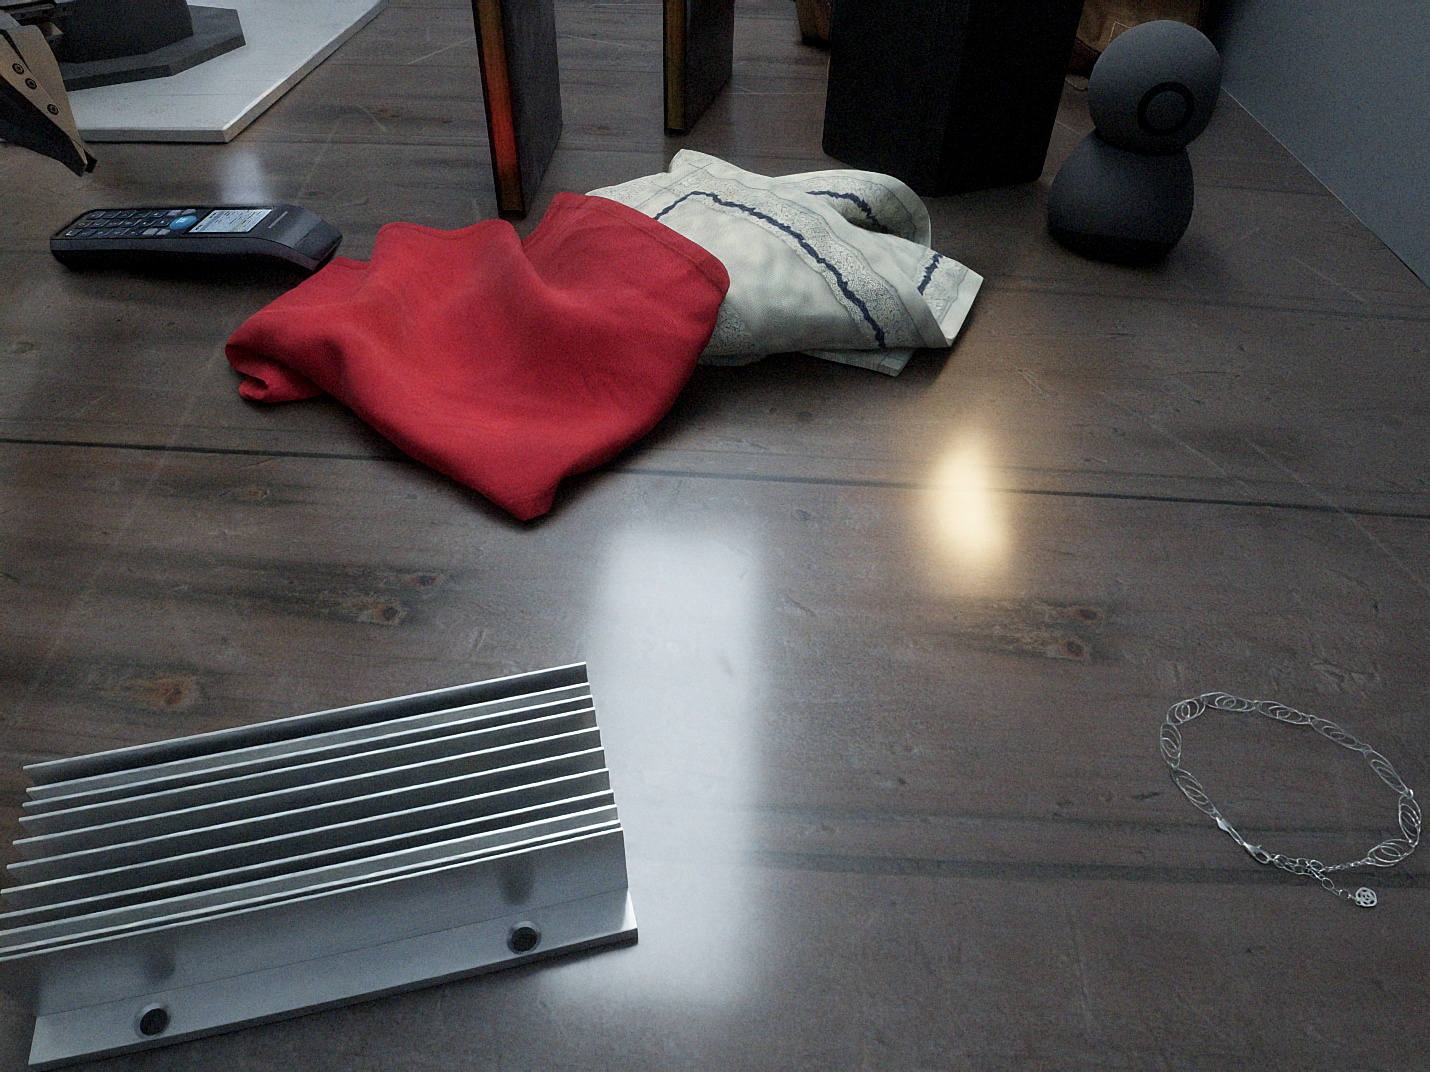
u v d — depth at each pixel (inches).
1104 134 19.91
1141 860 10.41
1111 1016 9.15
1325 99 24.91
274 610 12.79
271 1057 8.66
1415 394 17.50
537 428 15.59
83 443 15.34
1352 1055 8.85
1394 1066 8.77
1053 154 25.62
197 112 25.42
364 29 32.82
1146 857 10.43
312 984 8.98
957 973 9.46
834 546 14.00
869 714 11.81
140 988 8.70
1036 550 14.05
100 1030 8.55
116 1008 8.71
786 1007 9.18
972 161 22.90
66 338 17.68
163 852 9.07
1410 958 9.57
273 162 23.96
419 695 10.11
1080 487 15.16
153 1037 8.54
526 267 17.20
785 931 9.75
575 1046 8.86
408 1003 9.09
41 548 13.52
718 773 11.13
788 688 12.07
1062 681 12.25
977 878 10.23
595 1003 9.16
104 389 16.47
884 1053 8.88
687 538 14.05
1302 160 26.00
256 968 8.99
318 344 15.71
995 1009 9.20
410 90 28.08
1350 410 17.02
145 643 12.29
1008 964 9.53
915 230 20.89
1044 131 23.21
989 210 22.76
